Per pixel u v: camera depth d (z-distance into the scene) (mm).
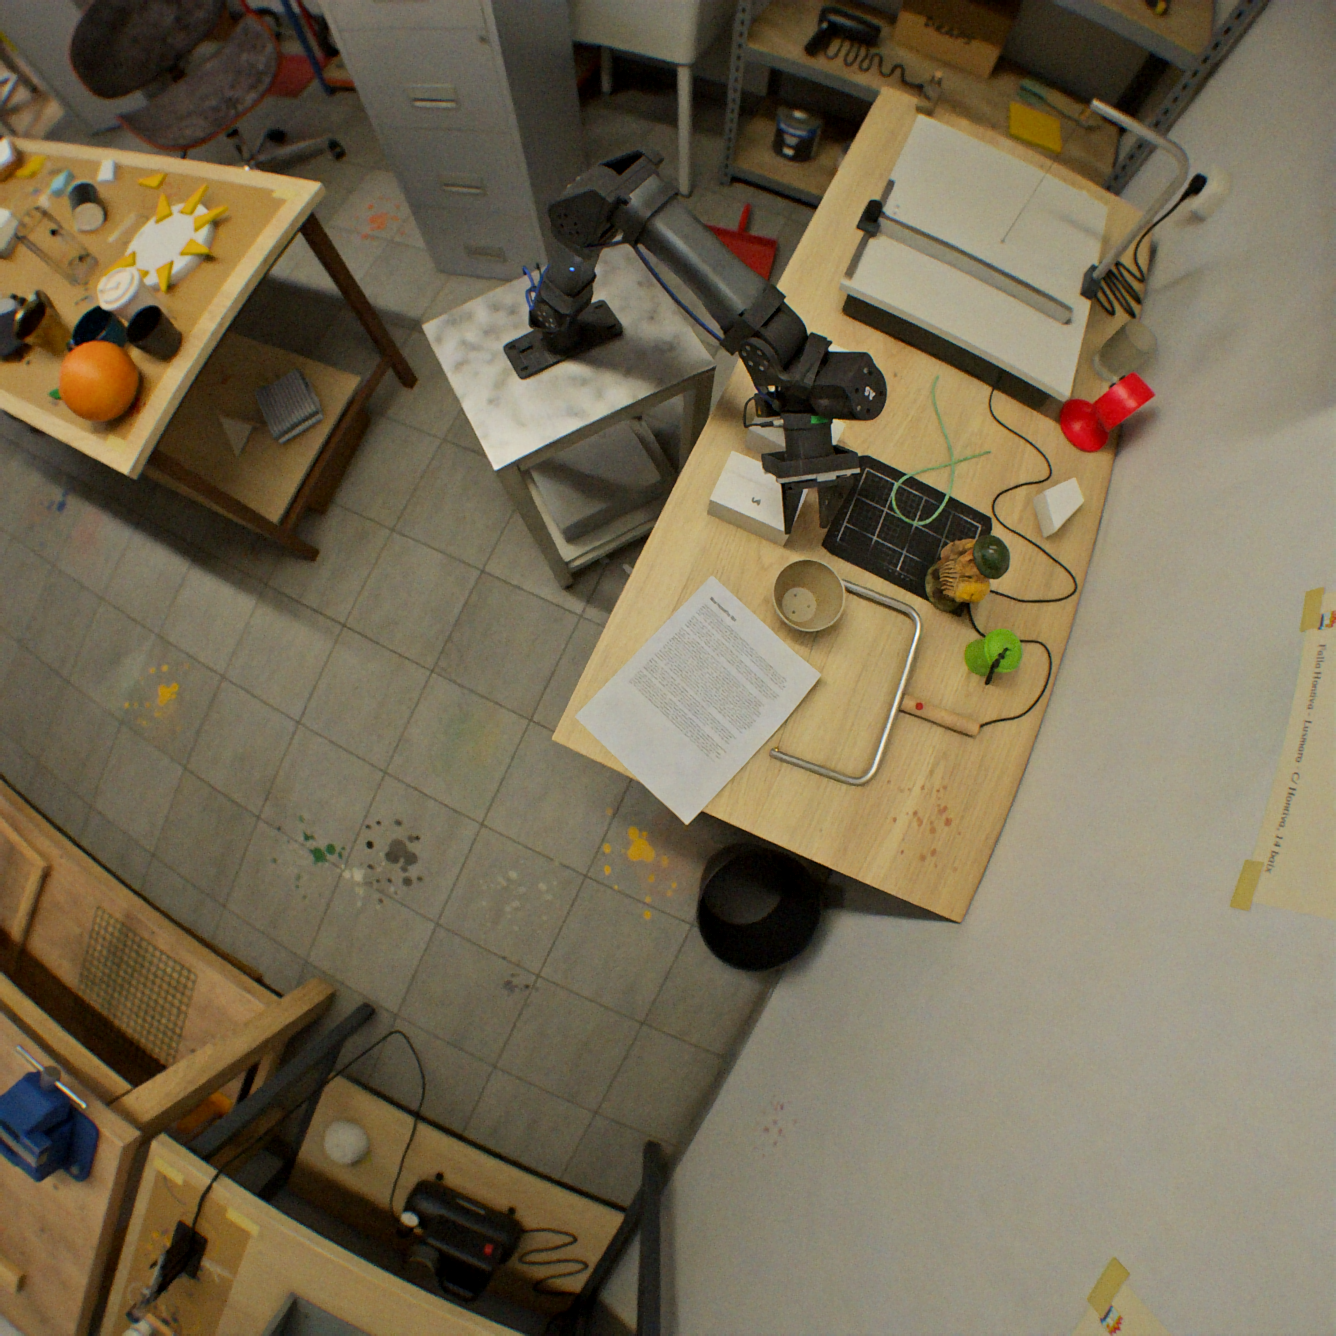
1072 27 1204
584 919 1632
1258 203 684
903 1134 730
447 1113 1560
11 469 1826
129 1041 1345
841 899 1415
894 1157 717
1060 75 1351
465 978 1612
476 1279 1106
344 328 1860
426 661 1720
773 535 922
